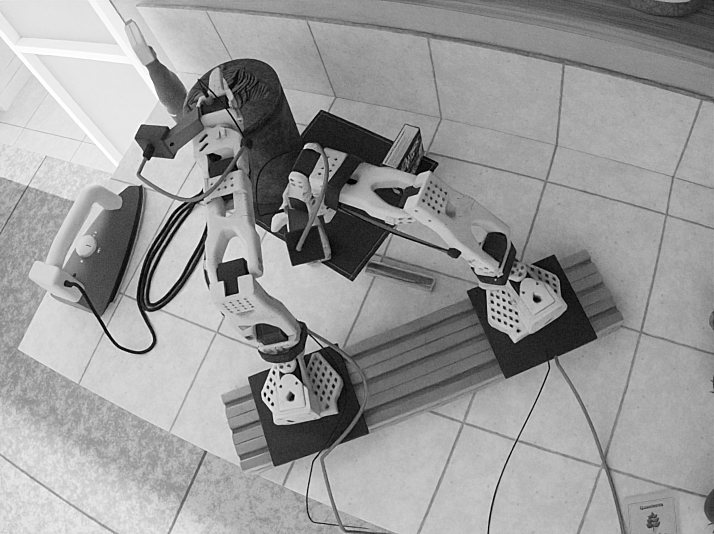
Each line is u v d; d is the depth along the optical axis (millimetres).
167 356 976
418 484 811
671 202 897
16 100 2630
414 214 702
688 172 884
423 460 824
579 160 964
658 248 872
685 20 473
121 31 1197
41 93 2598
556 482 770
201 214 1079
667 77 750
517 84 891
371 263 950
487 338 836
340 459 849
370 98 1085
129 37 1003
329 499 828
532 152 989
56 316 1060
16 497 1781
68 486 1762
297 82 1128
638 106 813
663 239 876
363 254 976
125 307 1033
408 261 955
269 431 840
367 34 927
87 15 1253
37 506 1753
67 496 1748
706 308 816
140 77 1437
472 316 854
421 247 961
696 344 799
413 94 1024
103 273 1016
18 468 1824
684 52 469
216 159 765
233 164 721
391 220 719
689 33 467
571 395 815
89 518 1703
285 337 772
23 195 2338
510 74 878
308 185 753
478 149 1013
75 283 936
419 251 958
